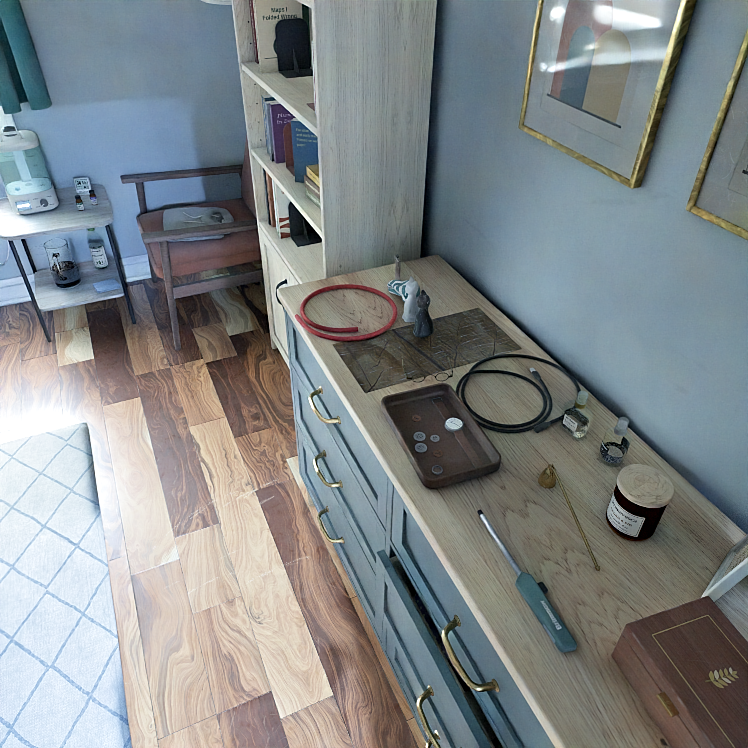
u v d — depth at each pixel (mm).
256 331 3037
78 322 3081
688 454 1202
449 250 1858
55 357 2861
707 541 1072
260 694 1707
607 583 1007
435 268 1795
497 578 1011
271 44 2017
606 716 850
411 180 1799
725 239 1016
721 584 934
